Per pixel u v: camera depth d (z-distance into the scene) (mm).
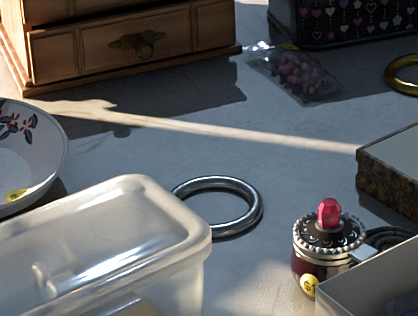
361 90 887
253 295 657
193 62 952
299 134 828
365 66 926
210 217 734
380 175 731
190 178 780
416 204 710
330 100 875
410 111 851
